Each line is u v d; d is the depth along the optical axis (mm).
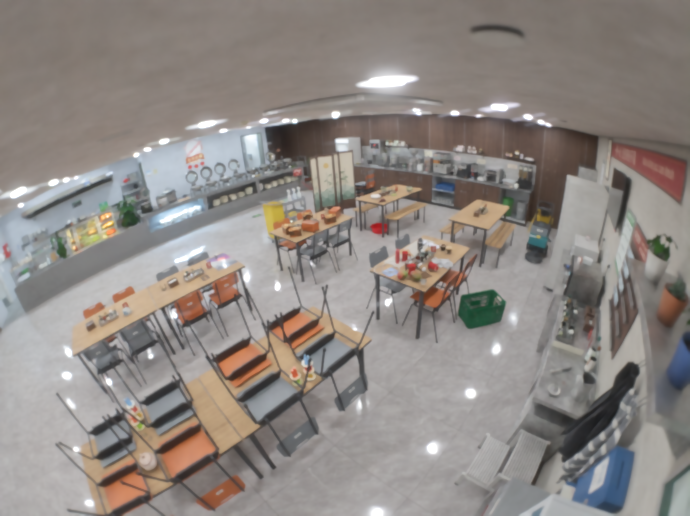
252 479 1916
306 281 4690
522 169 5796
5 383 2179
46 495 1072
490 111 2787
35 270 4410
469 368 2825
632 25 86
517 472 1344
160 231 6909
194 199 7401
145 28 162
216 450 1420
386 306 3949
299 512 1666
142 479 1188
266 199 9227
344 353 2221
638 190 1385
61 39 93
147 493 1067
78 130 461
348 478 1929
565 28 174
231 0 168
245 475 1945
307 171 11723
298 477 1950
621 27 103
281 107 1682
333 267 5032
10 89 94
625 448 582
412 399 2588
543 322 3248
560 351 1792
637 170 1395
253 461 2075
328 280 4667
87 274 5535
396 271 3269
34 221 5783
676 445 249
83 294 4826
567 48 235
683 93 134
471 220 4571
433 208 7513
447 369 2862
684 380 267
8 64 60
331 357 2191
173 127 1436
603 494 442
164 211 6833
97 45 144
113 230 6180
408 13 242
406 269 3226
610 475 480
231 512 1619
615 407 793
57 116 273
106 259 5888
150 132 1283
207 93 647
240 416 1736
